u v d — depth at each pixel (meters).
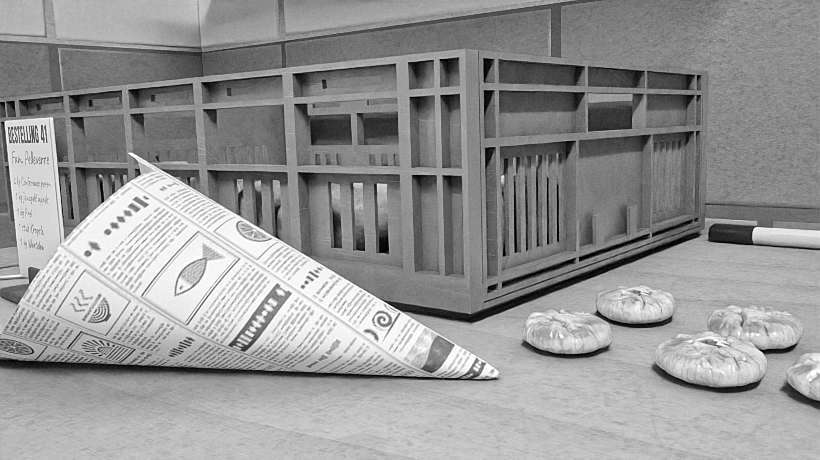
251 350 0.350
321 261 0.519
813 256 0.629
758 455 0.268
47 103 0.751
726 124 0.750
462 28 0.931
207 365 0.371
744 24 0.729
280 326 0.342
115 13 1.139
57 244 0.531
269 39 1.153
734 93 0.742
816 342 0.396
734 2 0.732
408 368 0.351
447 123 0.446
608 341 0.384
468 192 0.435
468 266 0.442
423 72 0.455
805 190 0.713
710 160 0.764
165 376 0.375
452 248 0.458
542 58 0.489
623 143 0.609
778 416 0.301
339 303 0.350
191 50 1.246
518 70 0.482
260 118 1.059
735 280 0.548
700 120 0.720
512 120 0.481
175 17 1.217
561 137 0.515
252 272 0.347
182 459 0.280
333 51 1.071
